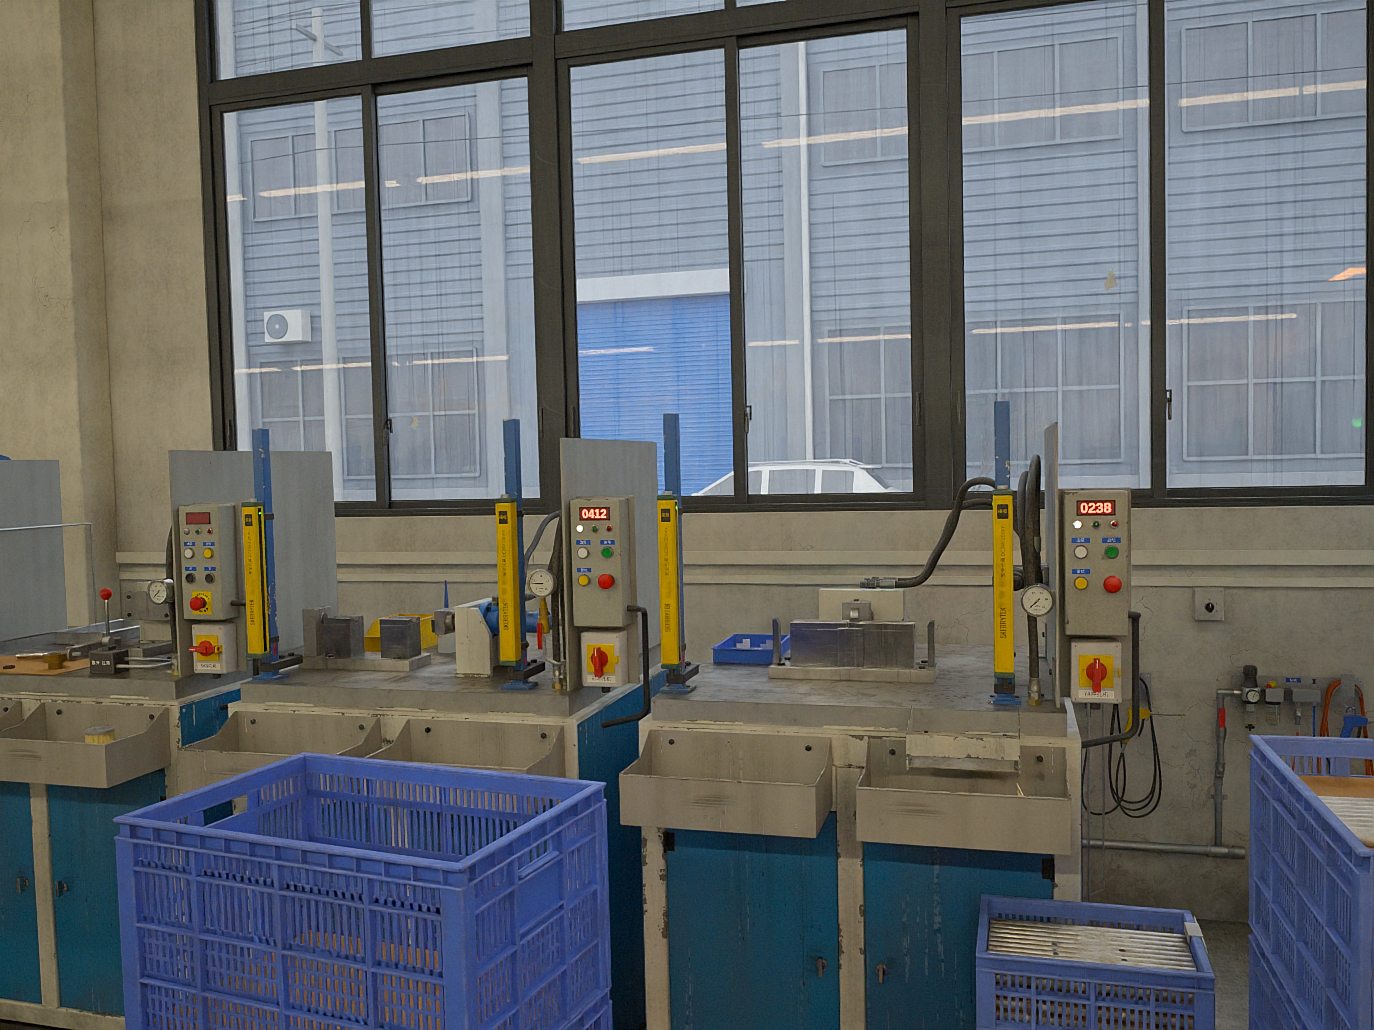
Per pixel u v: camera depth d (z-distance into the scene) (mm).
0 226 4906
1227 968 3505
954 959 2413
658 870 2579
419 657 3053
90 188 4917
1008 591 2386
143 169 4910
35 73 4810
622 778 2354
